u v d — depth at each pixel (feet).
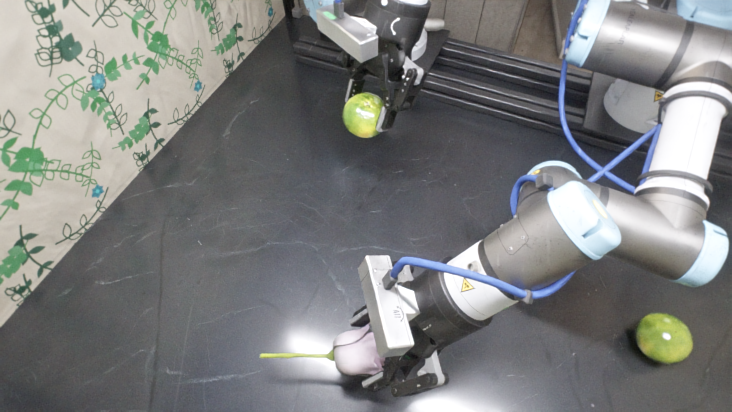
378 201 2.278
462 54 2.785
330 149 2.485
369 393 1.743
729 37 1.341
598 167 1.626
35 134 1.769
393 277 1.195
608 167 1.593
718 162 2.252
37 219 1.904
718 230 1.201
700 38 1.353
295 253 2.106
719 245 1.171
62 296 1.981
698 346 1.838
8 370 1.791
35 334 1.880
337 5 1.497
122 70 2.068
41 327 1.898
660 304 1.947
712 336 1.861
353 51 1.507
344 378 1.777
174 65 2.375
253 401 1.727
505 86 2.786
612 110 2.393
